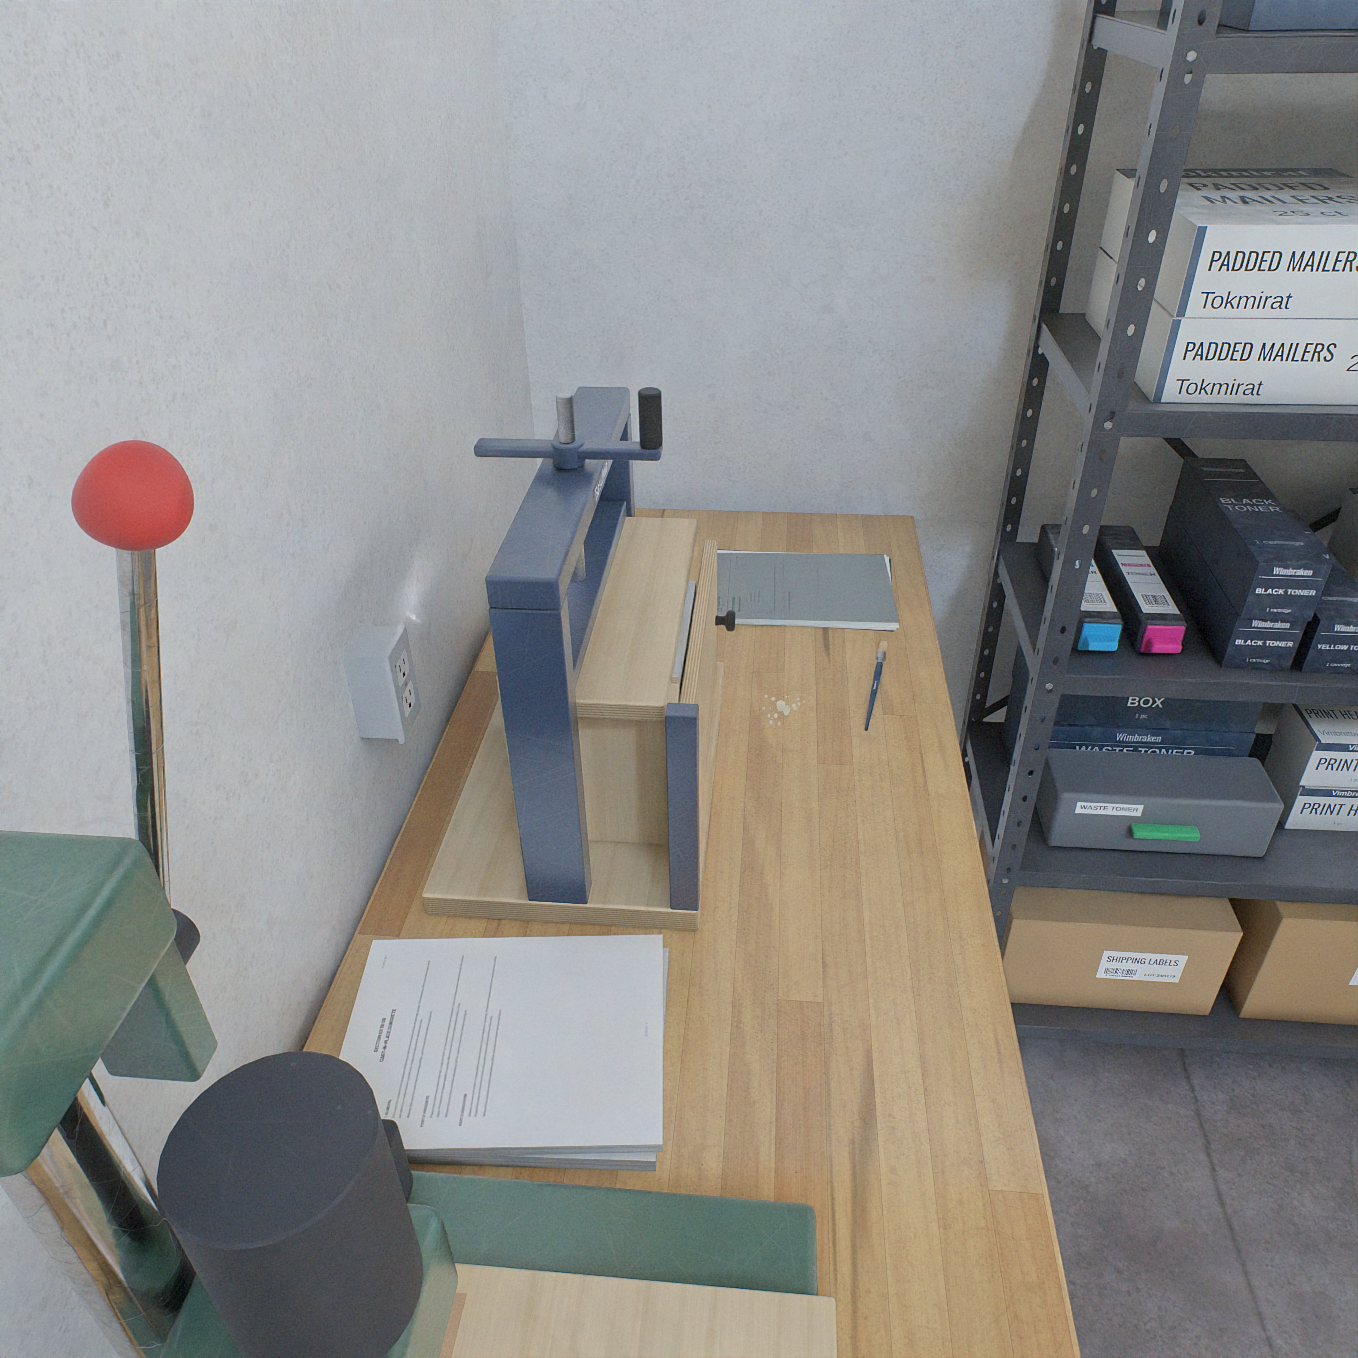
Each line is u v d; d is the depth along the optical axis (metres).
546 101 1.537
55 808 0.631
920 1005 0.981
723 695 1.387
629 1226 0.769
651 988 0.969
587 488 0.977
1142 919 1.804
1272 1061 1.961
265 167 0.852
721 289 1.664
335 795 1.042
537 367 1.764
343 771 1.060
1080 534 1.341
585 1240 0.761
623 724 1.030
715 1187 0.841
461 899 1.062
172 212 0.726
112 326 0.666
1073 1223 1.721
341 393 1.018
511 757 0.949
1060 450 1.761
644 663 0.997
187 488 0.392
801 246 1.617
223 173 0.789
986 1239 0.805
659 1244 0.758
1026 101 1.480
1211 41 1.034
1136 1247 1.688
